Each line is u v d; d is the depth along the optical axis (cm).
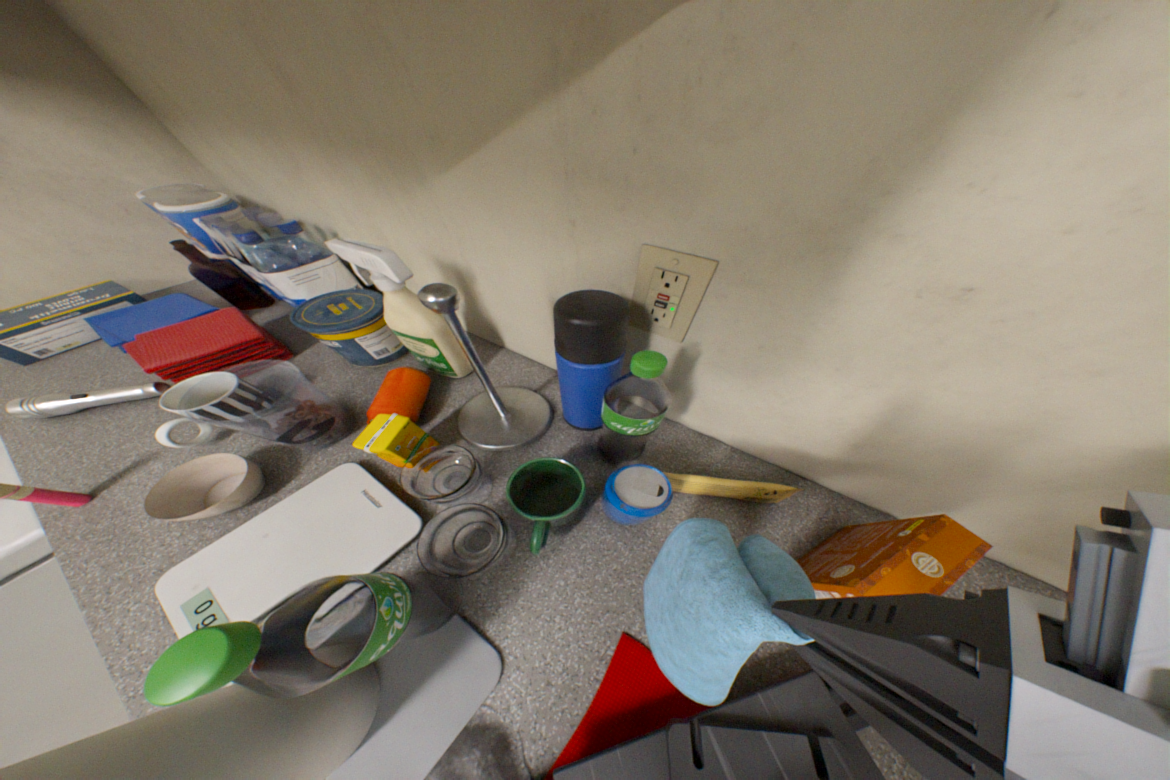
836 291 22.3
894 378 25.1
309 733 20.6
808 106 16.2
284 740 19.1
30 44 50.2
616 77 19.4
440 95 26.5
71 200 60.6
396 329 45.4
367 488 39.4
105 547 36.2
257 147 50.3
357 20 25.2
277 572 33.0
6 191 55.6
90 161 59.7
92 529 37.5
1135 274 14.9
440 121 28.5
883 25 13.3
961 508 32.2
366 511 37.4
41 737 60.4
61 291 65.8
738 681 28.5
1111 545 7.0
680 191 22.6
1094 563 7.1
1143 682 6.8
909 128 15.0
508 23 20.1
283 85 35.7
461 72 24.1
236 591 31.9
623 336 29.5
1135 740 6.5
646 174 22.9
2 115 51.7
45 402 46.4
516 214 32.5
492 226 35.9
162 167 66.0
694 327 31.9
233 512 38.9
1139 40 11.0
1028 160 14.0
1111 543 7.0
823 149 17.1
